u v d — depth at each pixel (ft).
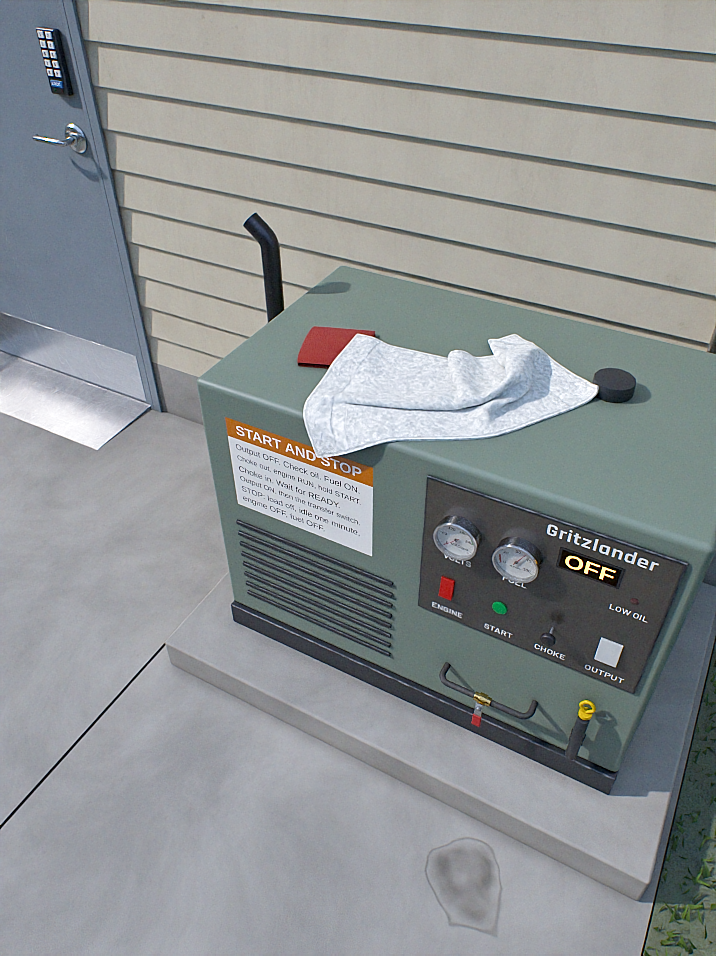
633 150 5.155
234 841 5.476
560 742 5.335
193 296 8.082
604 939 4.980
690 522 3.914
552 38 5.018
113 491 8.365
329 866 5.340
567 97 5.153
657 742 5.687
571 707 5.045
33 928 5.052
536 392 4.792
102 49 6.803
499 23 5.092
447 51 5.374
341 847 5.439
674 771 5.514
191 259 7.786
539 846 5.344
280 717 6.170
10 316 9.919
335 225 6.688
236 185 6.934
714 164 4.967
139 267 8.200
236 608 6.412
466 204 5.982
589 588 4.301
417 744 5.687
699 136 4.928
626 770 5.521
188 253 7.718
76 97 7.234
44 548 7.711
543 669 4.955
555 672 4.914
